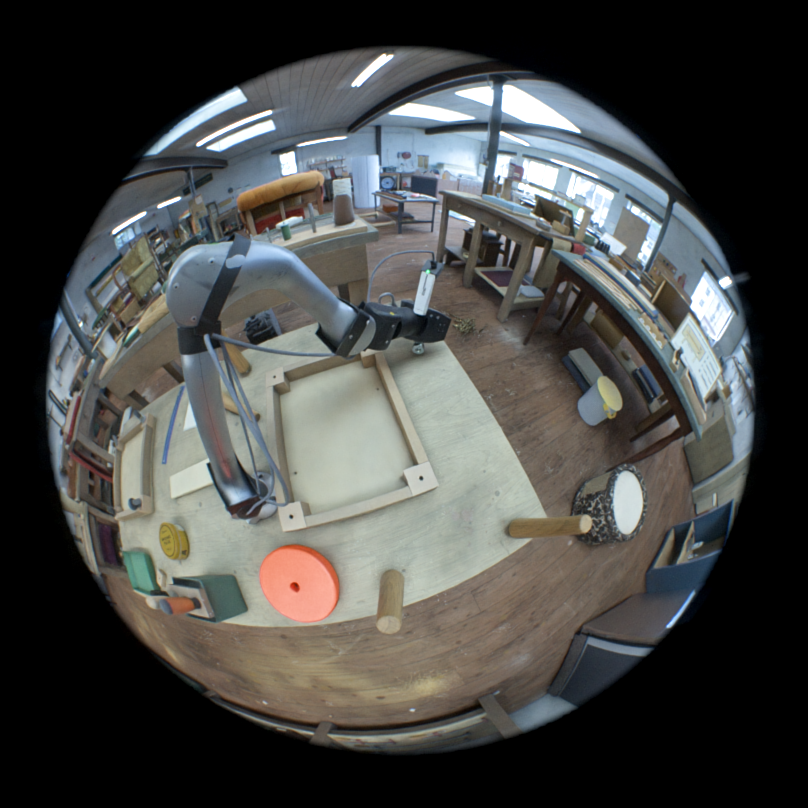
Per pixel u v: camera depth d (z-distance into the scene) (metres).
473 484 0.425
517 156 3.467
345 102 1.121
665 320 0.644
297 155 3.404
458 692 0.347
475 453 0.460
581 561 0.724
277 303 0.566
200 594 0.159
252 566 0.312
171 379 1.332
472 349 1.452
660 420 0.762
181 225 2.785
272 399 0.457
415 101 1.262
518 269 1.203
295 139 2.712
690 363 0.420
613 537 0.556
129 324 0.378
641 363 1.545
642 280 1.286
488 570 0.783
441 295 1.778
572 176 2.499
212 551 0.308
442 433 0.484
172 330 0.412
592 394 1.075
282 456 0.414
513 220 0.982
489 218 1.180
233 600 0.229
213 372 0.172
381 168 4.595
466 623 0.638
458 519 0.390
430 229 2.849
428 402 0.523
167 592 0.114
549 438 1.122
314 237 0.457
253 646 0.442
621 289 0.693
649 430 0.872
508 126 1.593
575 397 1.271
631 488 0.626
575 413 1.206
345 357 0.312
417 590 0.316
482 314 1.662
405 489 0.369
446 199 1.448
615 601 0.473
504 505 0.400
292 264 0.174
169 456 0.413
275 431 0.420
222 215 3.573
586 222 0.823
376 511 0.398
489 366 1.380
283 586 0.267
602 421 1.171
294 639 0.542
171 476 0.370
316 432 0.467
